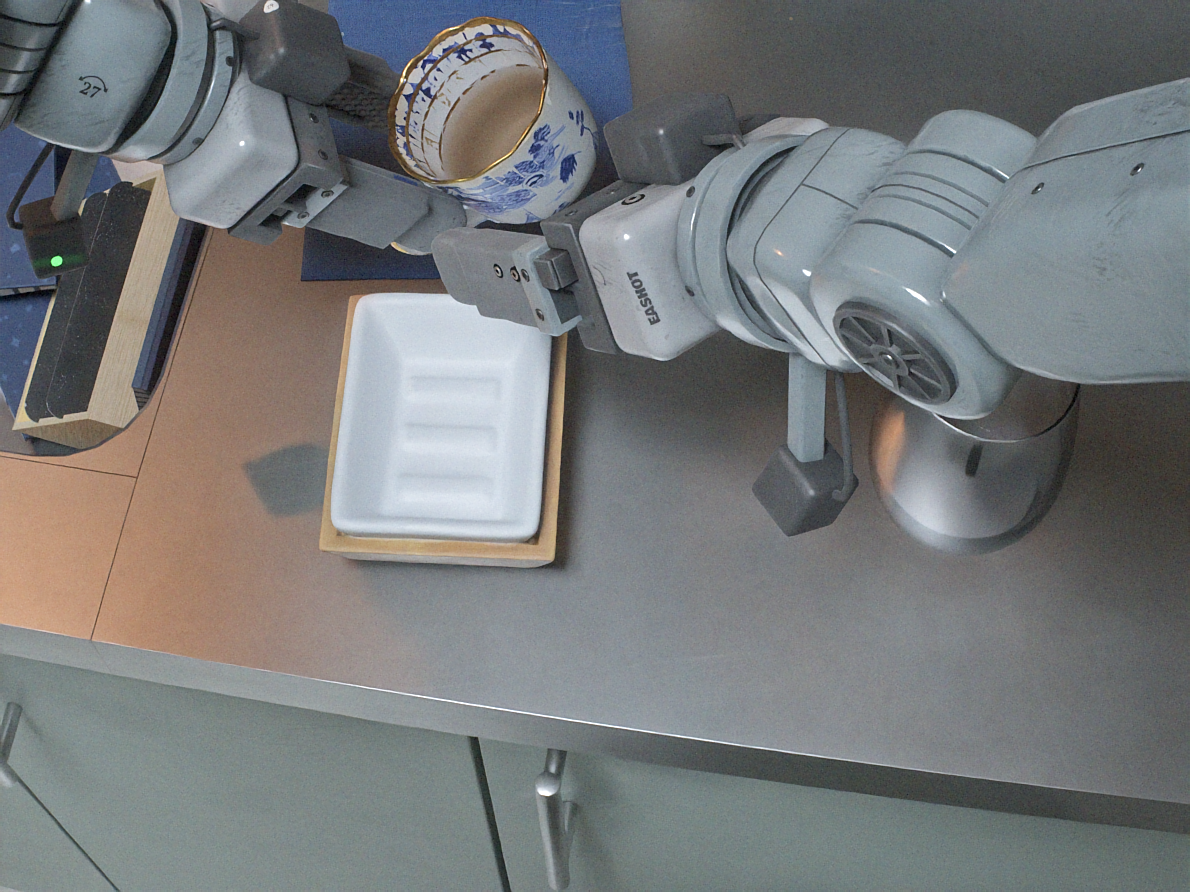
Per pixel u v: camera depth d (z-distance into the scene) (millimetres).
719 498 860
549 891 1221
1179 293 437
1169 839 953
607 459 870
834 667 822
